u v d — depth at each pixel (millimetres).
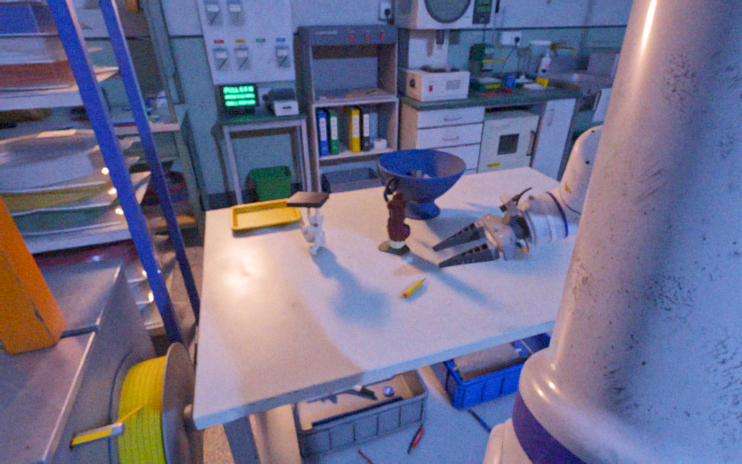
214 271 928
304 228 957
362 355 698
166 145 2154
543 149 2957
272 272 922
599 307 219
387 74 2720
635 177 204
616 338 209
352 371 667
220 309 809
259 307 813
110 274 972
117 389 866
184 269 1587
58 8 788
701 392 186
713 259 179
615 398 209
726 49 173
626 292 205
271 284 882
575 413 223
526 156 2968
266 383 647
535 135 2837
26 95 838
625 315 206
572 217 719
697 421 188
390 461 1108
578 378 229
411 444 1151
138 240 1059
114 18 1144
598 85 2846
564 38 3267
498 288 863
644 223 199
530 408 248
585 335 227
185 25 2397
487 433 1179
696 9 182
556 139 2952
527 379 264
